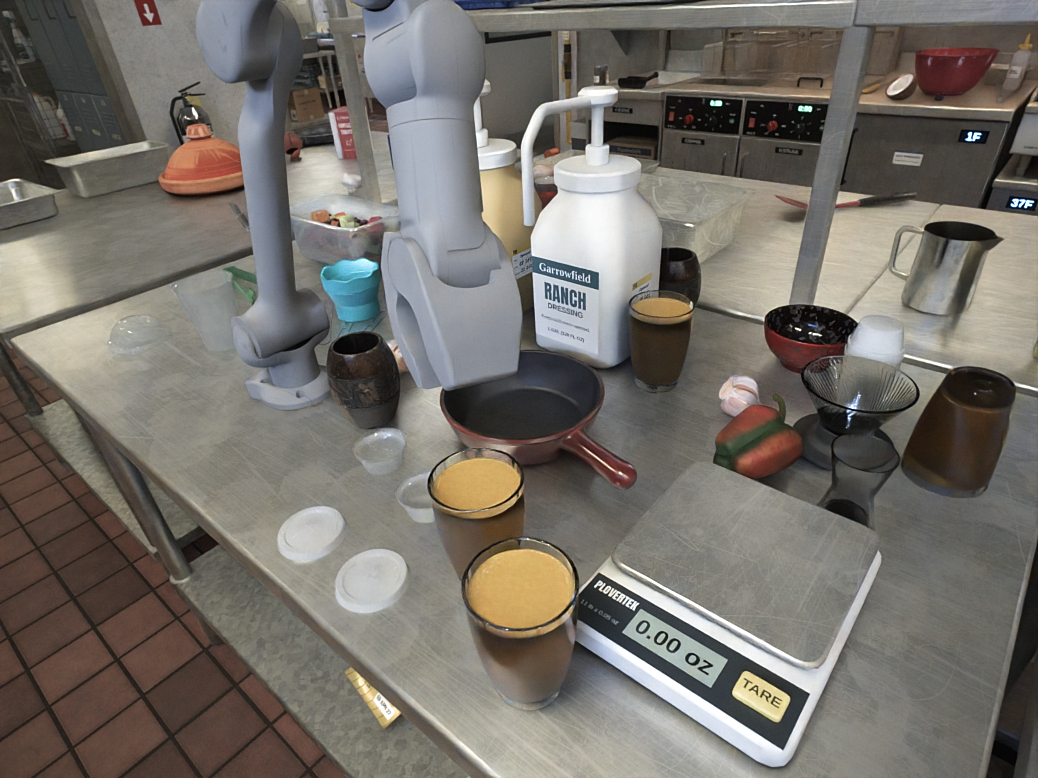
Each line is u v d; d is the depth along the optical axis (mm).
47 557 1874
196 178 1783
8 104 4201
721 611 482
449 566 599
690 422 768
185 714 1434
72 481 2171
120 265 1361
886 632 514
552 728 463
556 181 794
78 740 1398
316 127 2466
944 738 443
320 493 697
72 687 1508
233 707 1441
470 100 454
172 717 1429
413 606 562
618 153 3370
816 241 893
